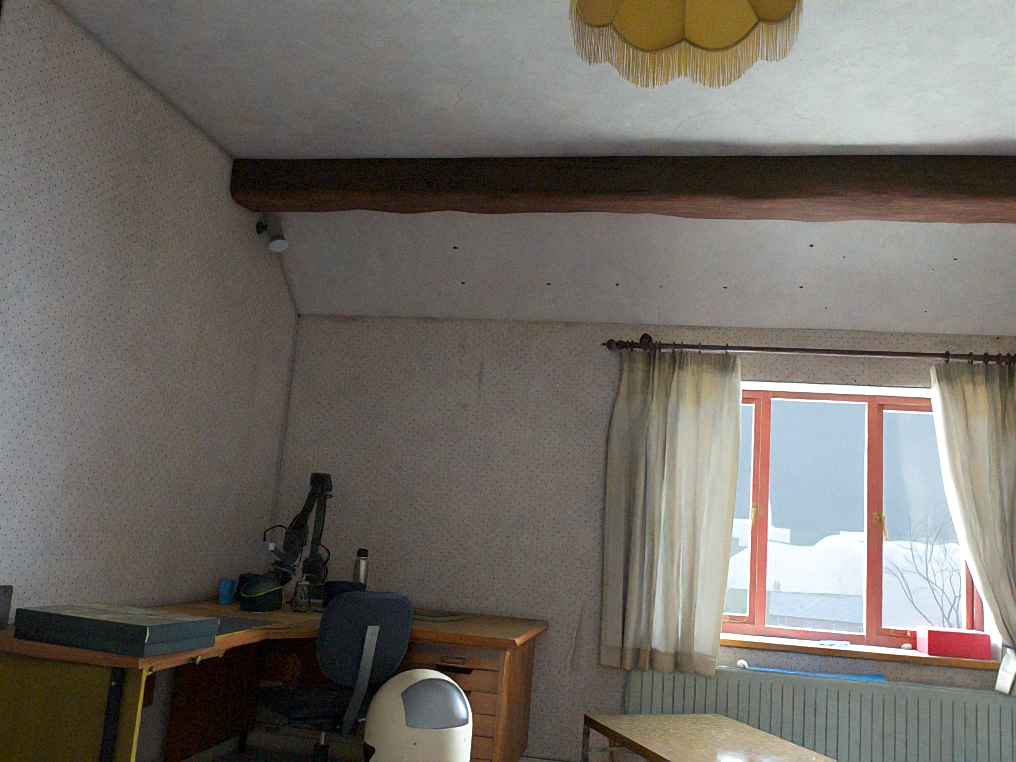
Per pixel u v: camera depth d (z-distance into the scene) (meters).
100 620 2.275
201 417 3.622
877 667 3.696
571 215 3.827
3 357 2.544
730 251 3.811
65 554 2.840
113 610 2.482
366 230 4.064
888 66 2.684
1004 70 2.651
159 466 3.341
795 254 3.767
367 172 3.672
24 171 2.592
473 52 2.792
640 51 1.672
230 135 3.554
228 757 3.906
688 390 3.944
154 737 3.374
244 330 3.947
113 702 2.228
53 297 2.738
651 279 3.978
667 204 3.459
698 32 1.655
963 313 3.818
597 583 3.966
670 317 4.101
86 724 2.257
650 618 3.728
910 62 2.652
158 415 3.321
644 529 3.900
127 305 3.107
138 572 3.235
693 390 3.944
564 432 4.122
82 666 2.289
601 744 3.832
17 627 2.357
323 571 4.201
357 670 3.055
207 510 3.698
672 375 3.997
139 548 3.236
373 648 3.070
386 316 4.391
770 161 3.361
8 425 2.574
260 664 4.079
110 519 3.062
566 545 4.022
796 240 3.721
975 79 2.715
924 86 2.781
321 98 3.179
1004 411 3.712
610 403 4.110
